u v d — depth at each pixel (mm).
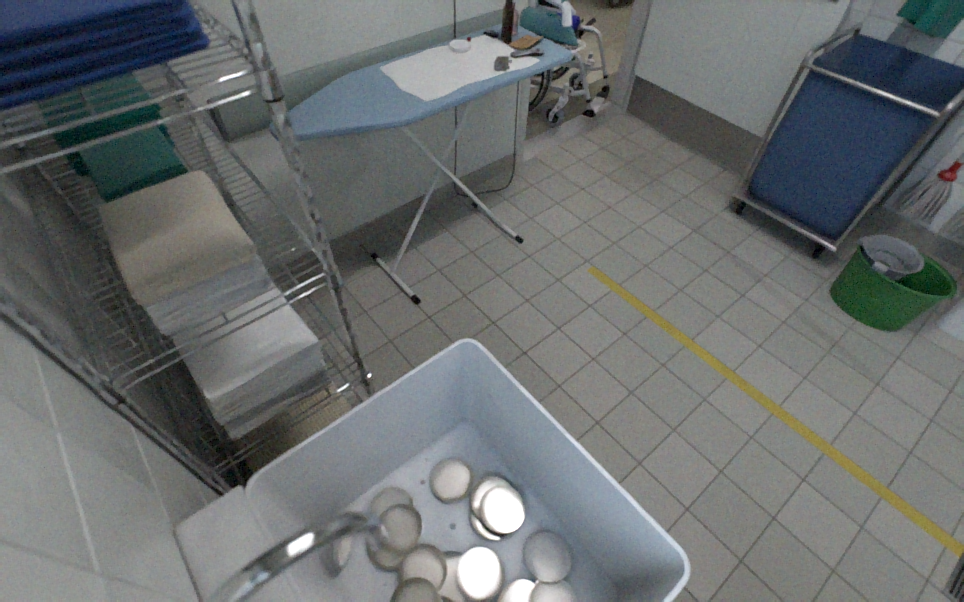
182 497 894
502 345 2016
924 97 2083
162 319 829
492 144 2588
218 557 725
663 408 1843
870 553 1532
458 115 2306
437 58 1753
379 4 1738
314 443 856
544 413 885
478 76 1669
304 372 1159
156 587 595
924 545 1550
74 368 729
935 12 1839
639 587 880
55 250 986
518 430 1010
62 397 662
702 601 1440
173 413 1193
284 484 868
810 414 1838
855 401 1877
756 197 2442
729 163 2804
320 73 1730
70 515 510
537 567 977
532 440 978
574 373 1938
